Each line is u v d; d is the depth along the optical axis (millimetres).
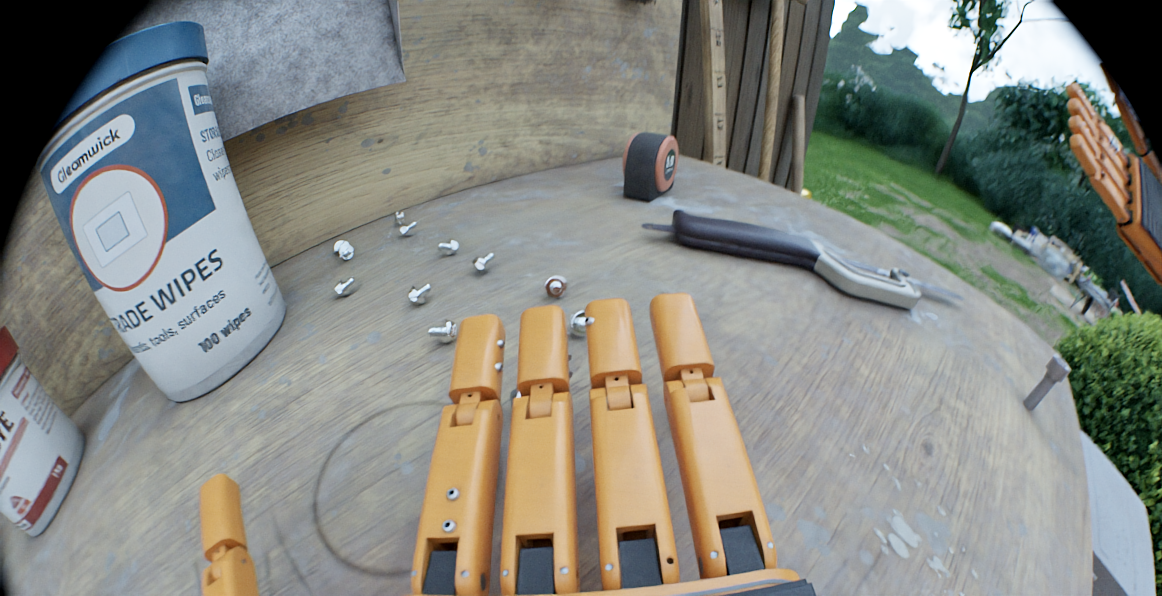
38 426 79
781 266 266
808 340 205
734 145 750
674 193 370
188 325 138
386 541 123
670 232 294
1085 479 135
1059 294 3308
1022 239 4542
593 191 363
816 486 141
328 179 267
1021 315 2314
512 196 353
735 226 260
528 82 329
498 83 310
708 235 258
